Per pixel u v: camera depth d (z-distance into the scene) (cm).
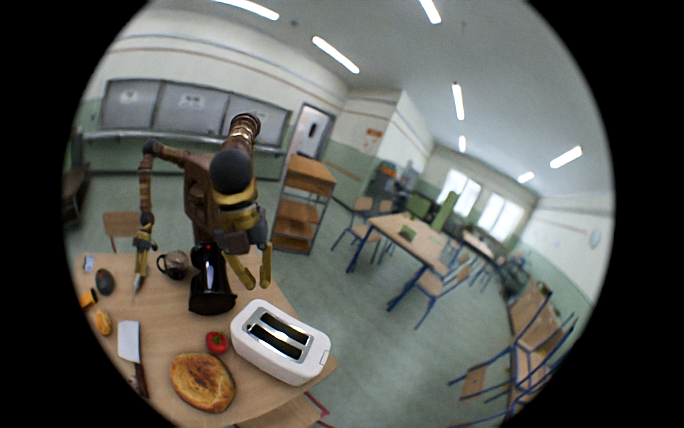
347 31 154.2
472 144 360.7
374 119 338.2
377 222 164.2
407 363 89.3
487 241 430.9
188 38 95.0
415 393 59.3
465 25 60.2
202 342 29.1
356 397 57.5
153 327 19.7
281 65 242.1
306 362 28.5
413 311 154.2
